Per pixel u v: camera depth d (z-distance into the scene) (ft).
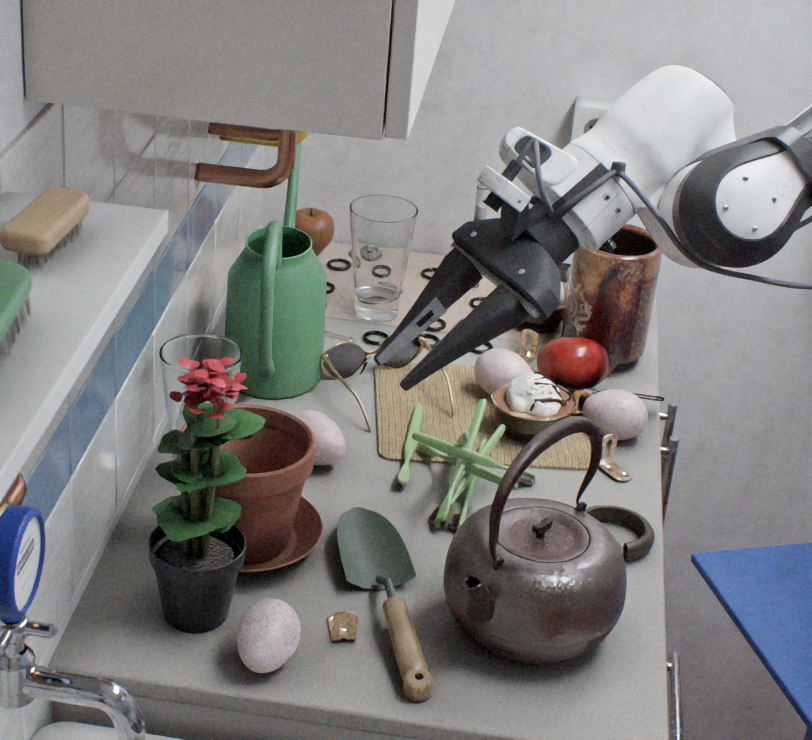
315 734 5.076
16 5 4.082
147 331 5.845
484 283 7.602
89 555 5.420
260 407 5.692
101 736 5.001
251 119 4.142
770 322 7.785
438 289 4.935
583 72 7.380
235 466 5.102
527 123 7.531
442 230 7.841
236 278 6.464
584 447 6.357
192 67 4.104
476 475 5.953
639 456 6.345
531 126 7.534
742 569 6.288
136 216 4.029
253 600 5.415
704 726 8.921
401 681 5.099
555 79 7.416
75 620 5.273
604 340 6.794
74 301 3.614
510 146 4.829
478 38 7.387
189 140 6.140
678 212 4.607
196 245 6.496
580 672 5.186
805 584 6.226
